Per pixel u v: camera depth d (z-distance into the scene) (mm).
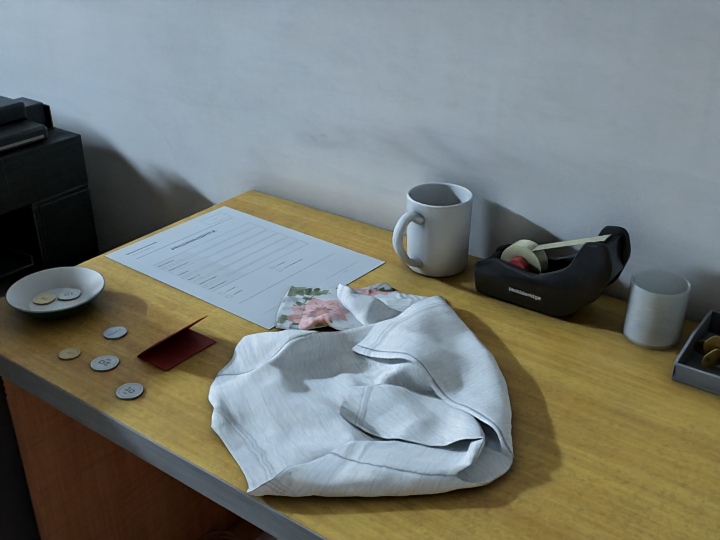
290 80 1173
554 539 648
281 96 1194
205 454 741
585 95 921
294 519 669
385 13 1038
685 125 868
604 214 960
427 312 901
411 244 1032
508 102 981
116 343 904
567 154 960
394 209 1145
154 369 860
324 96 1146
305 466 697
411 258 1025
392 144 1106
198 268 1059
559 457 734
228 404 790
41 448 1058
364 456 708
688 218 902
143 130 1413
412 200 1005
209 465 728
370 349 862
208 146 1328
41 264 1397
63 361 874
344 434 742
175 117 1351
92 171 1549
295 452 728
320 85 1143
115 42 1372
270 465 725
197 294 999
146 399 814
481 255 1086
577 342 900
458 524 663
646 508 678
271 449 739
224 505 721
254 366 853
